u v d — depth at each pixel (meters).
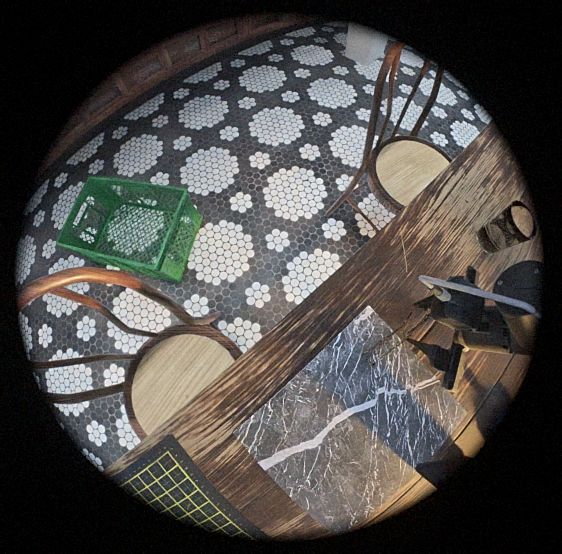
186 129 1.470
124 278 0.396
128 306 1.155
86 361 0.478
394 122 1.478
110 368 1.071
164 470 0.318
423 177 0.819
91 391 0.530
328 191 1.324
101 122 1.438
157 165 1.392
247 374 0.362
